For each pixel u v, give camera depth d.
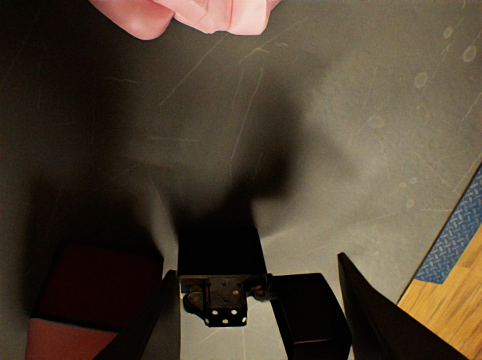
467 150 0.210
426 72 0.191
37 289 0.236
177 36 0.179
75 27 0.176
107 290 0.200
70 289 0.195
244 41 0.182
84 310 0.187
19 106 0.189
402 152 0.209
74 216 0.216
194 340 0.258
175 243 0.226
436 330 1.360
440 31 0.183
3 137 0.195
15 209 0.212
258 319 0.253
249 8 0.155
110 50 0.181
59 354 0.187
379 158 0.209
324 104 0.196
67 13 0.173
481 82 0.194
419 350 0.124
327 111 0.197
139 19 0.156
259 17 0.156
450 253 1.208
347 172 0.212
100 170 0.205
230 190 0.213
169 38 0.180
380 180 0.215
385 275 0.243
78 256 0.213
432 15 0.180
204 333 0.256
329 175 0.212
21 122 0.193
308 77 0.190
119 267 0.215
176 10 0.158
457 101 0.198
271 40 0.182
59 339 0.183
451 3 0.178
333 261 0.237
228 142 0.202
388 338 0.131
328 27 0.181
